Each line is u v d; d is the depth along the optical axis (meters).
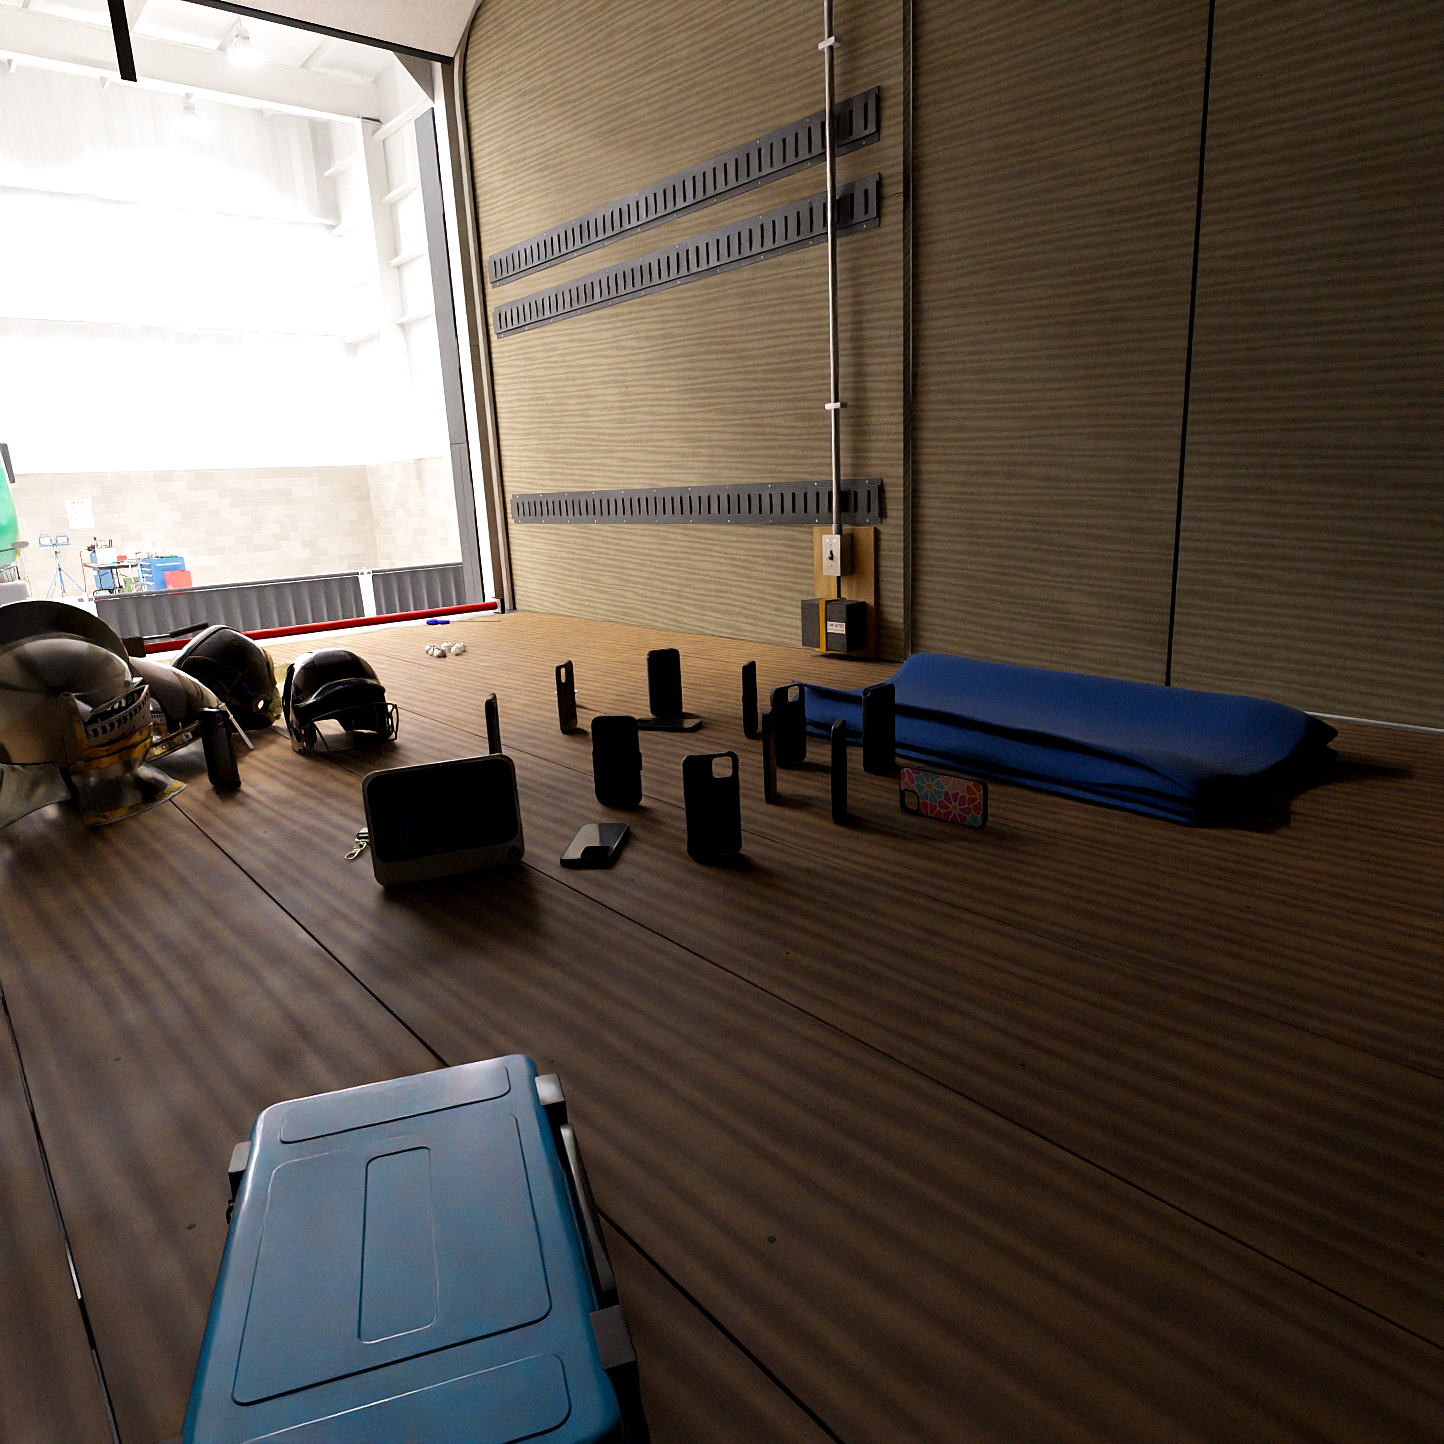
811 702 2.089
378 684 2.072
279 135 21.711
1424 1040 0.891
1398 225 1.763
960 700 2.108
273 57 18.883
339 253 22.886
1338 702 1.986
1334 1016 0.936
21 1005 1.078
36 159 19.082
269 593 10.632
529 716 2.348
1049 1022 0.949
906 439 2.665
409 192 19.750
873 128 2.524
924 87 2.435
